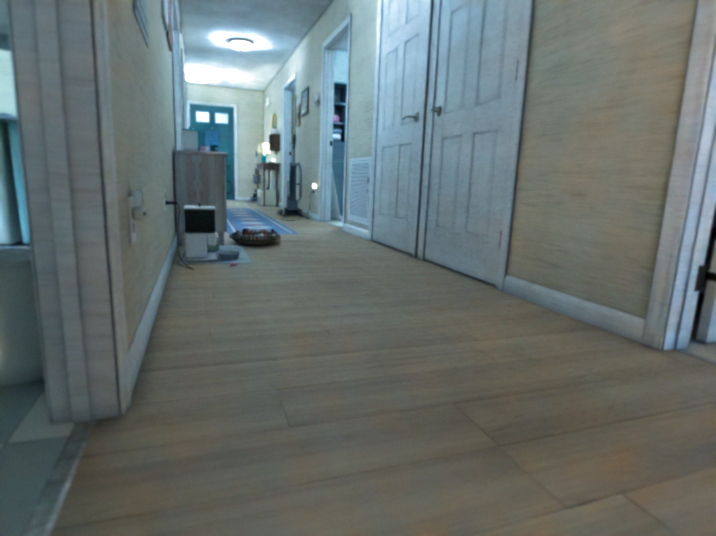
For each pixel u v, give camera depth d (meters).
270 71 8.104
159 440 0.852
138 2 1.388
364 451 0.846
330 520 0.668
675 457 0.860
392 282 2.313
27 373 1.052
